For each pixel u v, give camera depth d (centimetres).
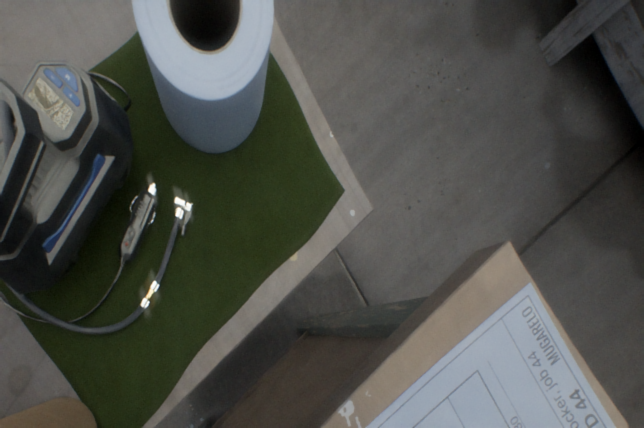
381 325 57.4
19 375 44.6
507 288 40.7
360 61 131.5
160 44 35.7
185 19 41.6
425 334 39.7
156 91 46.0
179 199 45.1
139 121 45.8
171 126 46.3
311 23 129.5
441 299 41.1
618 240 142.0
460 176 135.9
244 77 36.7
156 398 46.2
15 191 30.5
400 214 133.6
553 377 41.1
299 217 48.1
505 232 137.9
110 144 37.3
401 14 133.0
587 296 141.1
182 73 36.0
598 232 141.3
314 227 48.4
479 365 40.3
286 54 47.9
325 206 48.5
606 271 141.7
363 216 49.3
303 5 129.1
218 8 41.7
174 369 46.4
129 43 45.7
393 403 39.3
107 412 45.6
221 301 47.0
